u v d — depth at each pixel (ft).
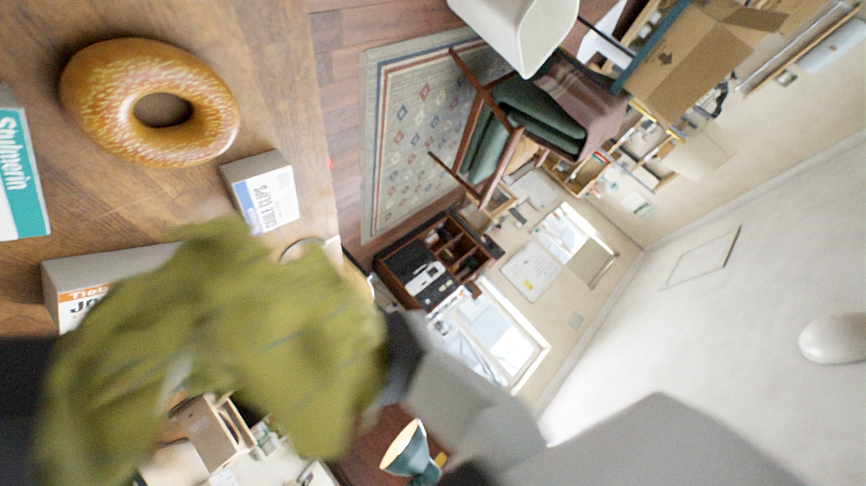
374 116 4.901
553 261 13.460
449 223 11.586
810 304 5.548
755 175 10.721
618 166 13.835
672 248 13.036
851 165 8.053
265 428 4.519
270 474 4.349
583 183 15.623
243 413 2.737
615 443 0.177
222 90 0.771
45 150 0.695
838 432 3.755
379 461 7.907
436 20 4.330
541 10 4.002
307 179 1.392
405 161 6.715
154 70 0.645
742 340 6.072
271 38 0.850
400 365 0.220
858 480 3.294
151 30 0.670
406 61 4.492
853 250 5.793
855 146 8.637
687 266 10.523
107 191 0.848
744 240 9.094
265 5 0.783
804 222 7.613
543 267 13.157
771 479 0.195
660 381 6.915
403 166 6.821
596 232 15.177
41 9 0.550
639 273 13.629
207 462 2.155
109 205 0.879
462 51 5.237
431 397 0.231
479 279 11.969
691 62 3.745
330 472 7.461
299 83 1.010
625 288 13.412
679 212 13.151
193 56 0.709
